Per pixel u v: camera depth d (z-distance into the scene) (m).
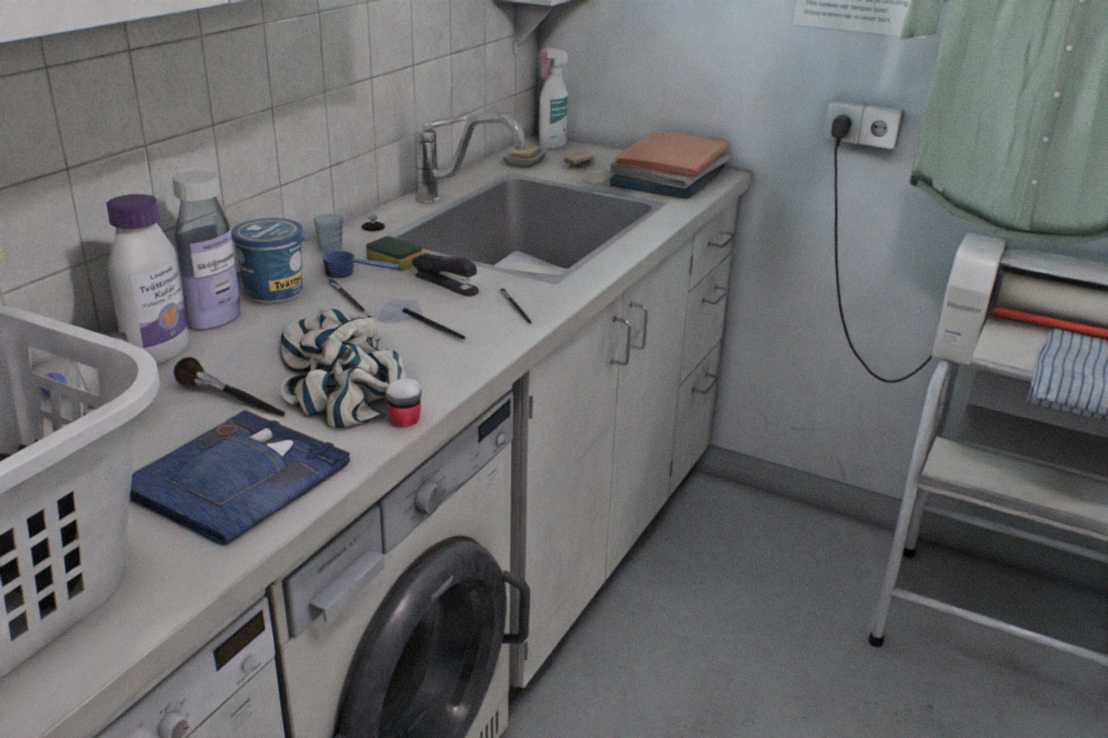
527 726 2.160
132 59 1.596
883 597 2.338
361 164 2.169
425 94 2.313
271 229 1.793
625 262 2.017
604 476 2.232
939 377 2.100
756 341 2.766
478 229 2.399
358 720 1.497
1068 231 1.999
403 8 2.165
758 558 2.677
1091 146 1.920
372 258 1.978
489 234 2.450
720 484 2.973
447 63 2.360
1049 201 1.998
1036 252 2.146
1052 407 1.904
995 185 2.028
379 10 2.097
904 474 2.721
